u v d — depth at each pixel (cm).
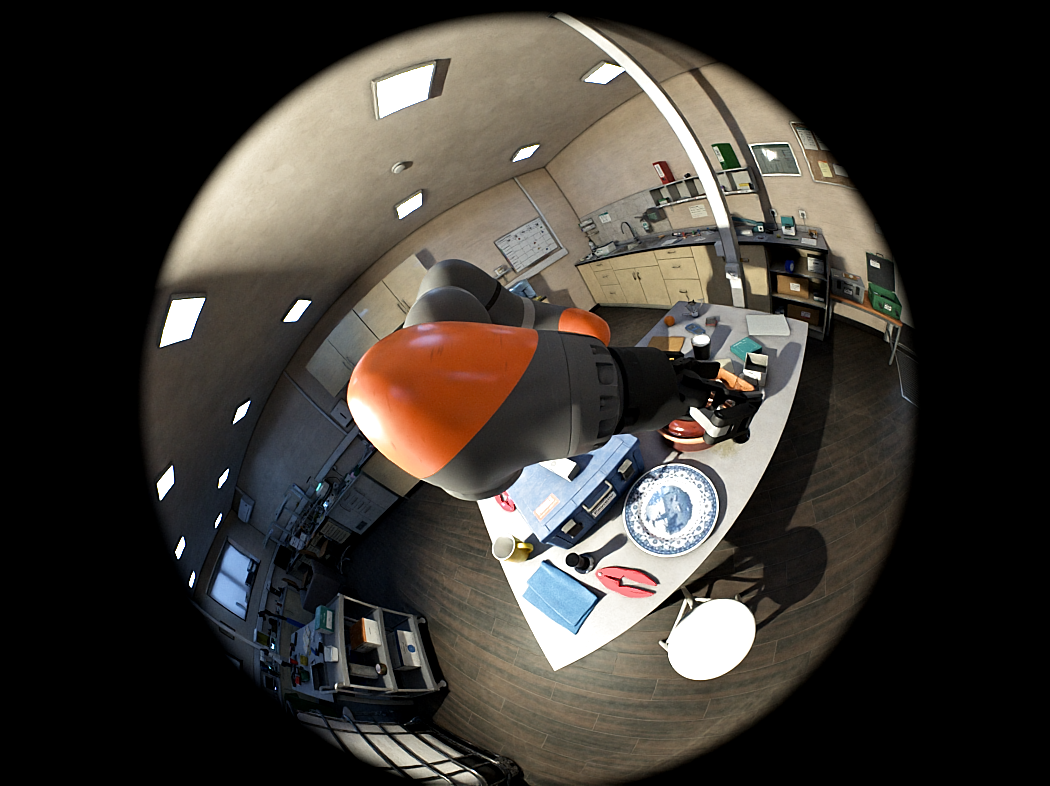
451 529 206.5
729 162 67.4
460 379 12.1
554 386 13.2
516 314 51.6
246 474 190.1
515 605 120.0
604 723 32.0
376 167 71.7
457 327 14.3
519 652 90.7
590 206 262.6
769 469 85.4
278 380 200.2
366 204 102.9
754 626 22.9
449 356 12.4
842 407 55.2
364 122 29.9
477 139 102.5
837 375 64.8
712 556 80.3
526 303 53.7
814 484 56.3
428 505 256.8
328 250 115.1
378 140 49.4
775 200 64.2
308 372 223.1
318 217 72.6
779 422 41.6
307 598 132.8
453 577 161.0
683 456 58.3
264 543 197.8
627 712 33.9
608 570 47.8
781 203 60.8
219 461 98.9
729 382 60.2
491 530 79.7
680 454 59.4
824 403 69.9
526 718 46.8
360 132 35.0
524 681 71.9
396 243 218.3
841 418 53.9
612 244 269.0
